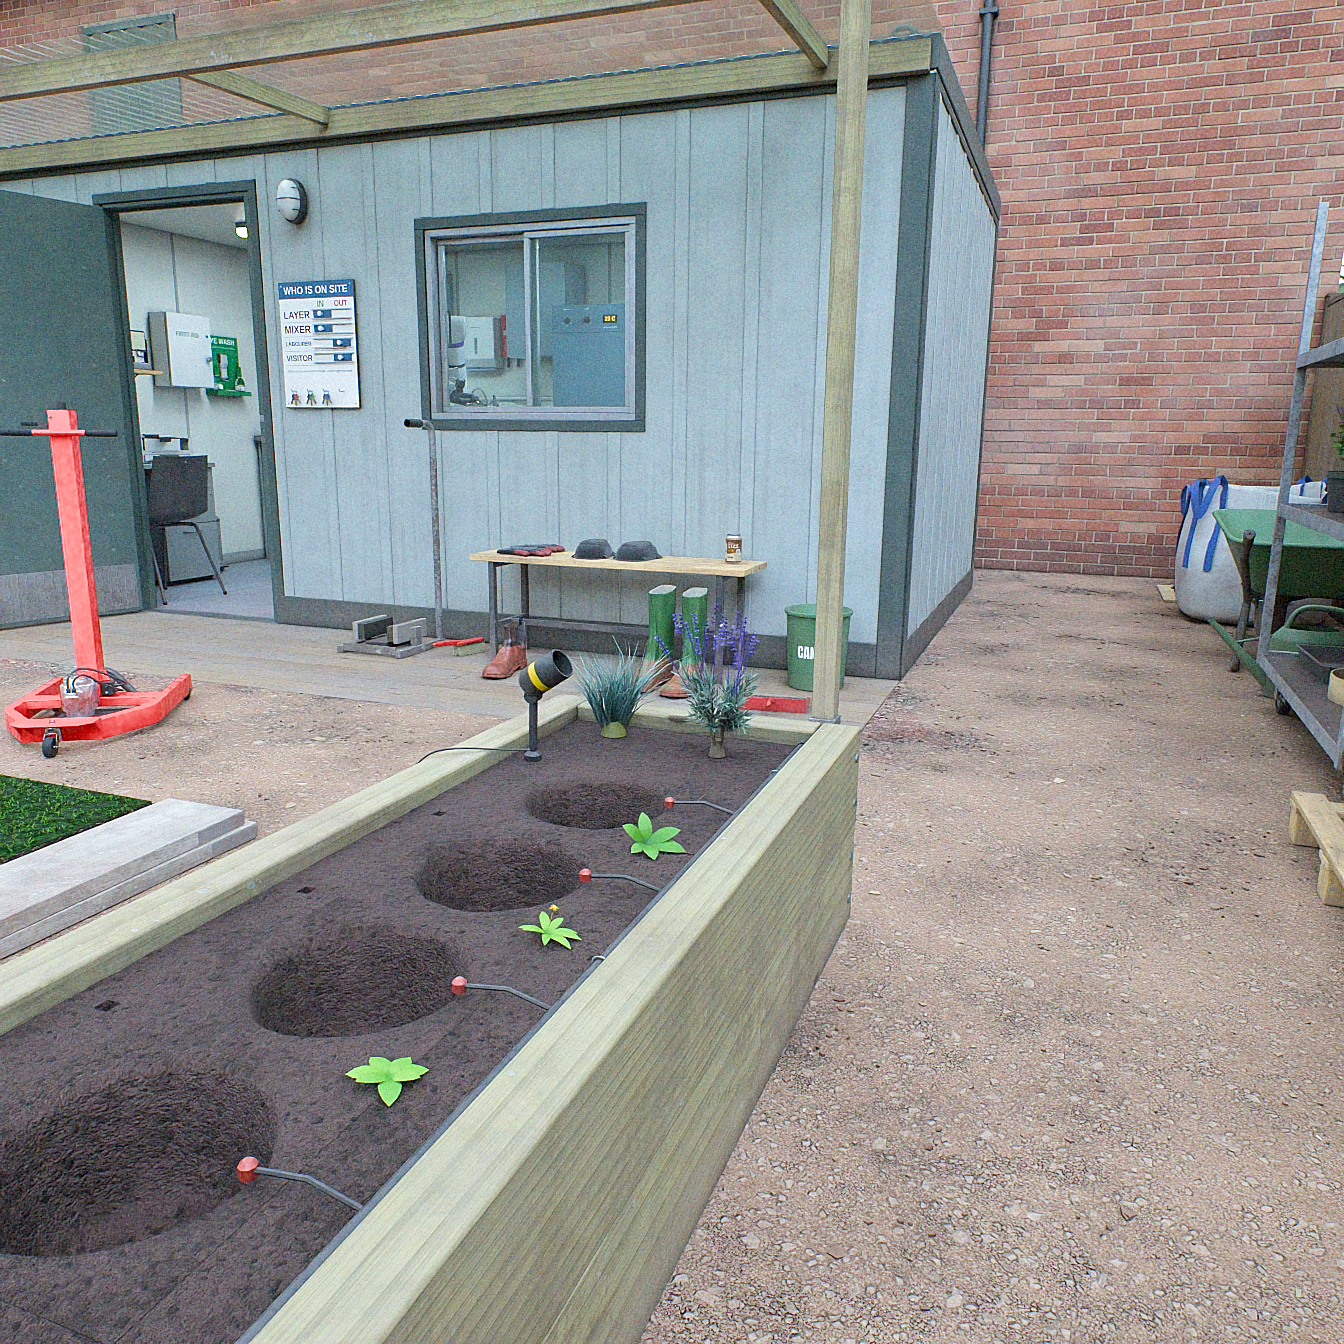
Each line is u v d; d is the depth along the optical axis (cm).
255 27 348.6
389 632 450.3
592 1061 92.9
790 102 387.2
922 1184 135.2
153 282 673.3
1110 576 739.1
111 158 498.2
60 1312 69.6
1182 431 706.5
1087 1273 121.2
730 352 413.8
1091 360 718.2
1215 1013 176.5
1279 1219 129.8
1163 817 268.0
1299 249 662.9
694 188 406.2
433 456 454.5
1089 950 197.7
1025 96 700.9
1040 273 718.8
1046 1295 118.0
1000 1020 173.7
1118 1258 123.5
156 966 114.6
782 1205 131.4
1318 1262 123.2
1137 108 679.3
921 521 433.9
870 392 397.4
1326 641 379.9
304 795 276.9
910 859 239.4
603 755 191.4
